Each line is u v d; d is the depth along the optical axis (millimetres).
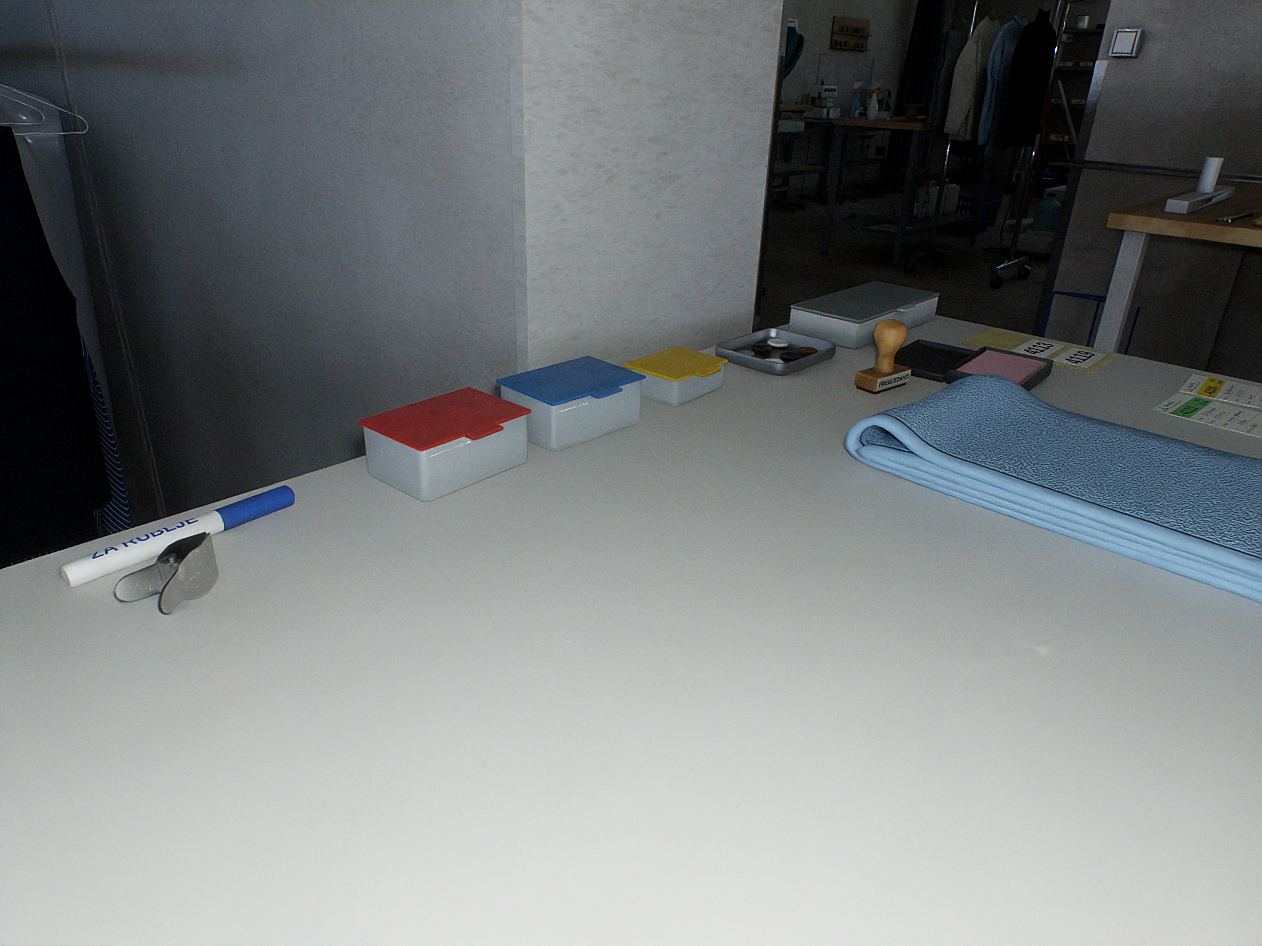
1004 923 308
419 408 631
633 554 535
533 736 387
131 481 1959
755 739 390
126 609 466
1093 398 830
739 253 1041
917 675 435
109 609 465
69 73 1476
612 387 686
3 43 1673
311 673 422
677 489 621
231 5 1037
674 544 548
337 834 335
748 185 1012
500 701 408
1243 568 504
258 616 464
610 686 420
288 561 515
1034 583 519
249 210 1162
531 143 763
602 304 893
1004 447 656
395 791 355
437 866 323
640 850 332
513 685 418
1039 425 702
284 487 570
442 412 626
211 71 1121
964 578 522
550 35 742
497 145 785
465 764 370
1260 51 2491
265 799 349
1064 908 315
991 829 347
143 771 361
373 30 861
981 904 315
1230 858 338
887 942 300
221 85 1114
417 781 361
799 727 398
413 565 516
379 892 312
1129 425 767
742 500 608
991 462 622
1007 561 542
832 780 368
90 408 1181
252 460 1418
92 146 1503
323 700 404
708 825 344
